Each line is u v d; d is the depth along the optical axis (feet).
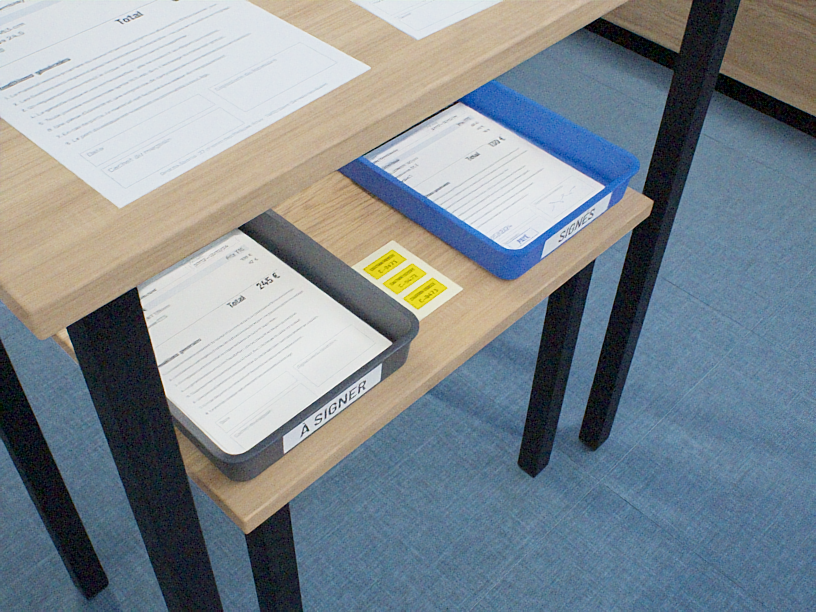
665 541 4.999
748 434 5.499
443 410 5.573
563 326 4.334
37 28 2.225
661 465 5.335
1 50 2.155
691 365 5.859
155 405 2.197
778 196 7.033
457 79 2.153
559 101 7.840
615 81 8.068
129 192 1.814
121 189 1.820
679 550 4.964
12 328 5.950
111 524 4.998
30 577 4.777
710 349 5.955
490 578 4.829
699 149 7.419
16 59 2.130
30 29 2.221
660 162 3.935
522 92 7.920
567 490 5.206
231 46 2.188
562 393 4.788
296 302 3.389
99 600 4.700
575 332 4.441
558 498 5.169
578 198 3.848
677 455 5.385
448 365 3.273
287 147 1.931
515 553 4.931
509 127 4.190
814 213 6.905
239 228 3.694
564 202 3.828
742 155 7.376
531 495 5.179
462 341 3.325
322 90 2.070
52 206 1.787
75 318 1.681
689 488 5.232
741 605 4.756
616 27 8.401
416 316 3.160
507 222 3.734
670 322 6.110
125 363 2.042
